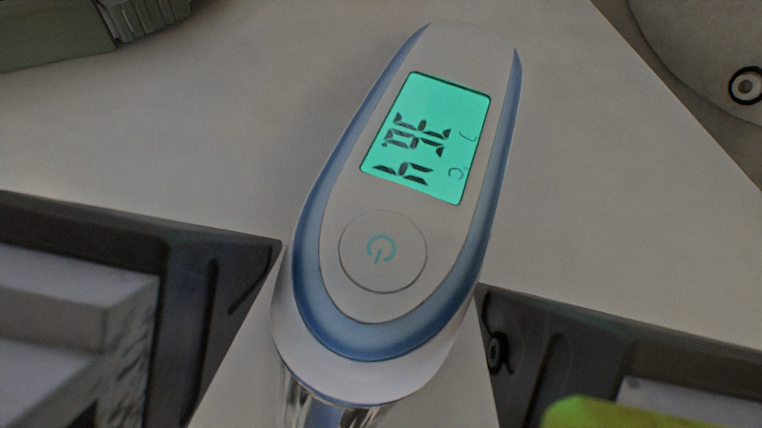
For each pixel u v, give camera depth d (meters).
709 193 0.158
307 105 0.161
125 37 0.160
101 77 0.158
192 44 0.171
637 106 0.178
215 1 0.186
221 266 0.060
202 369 0.062
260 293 0.122
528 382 0.063
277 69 0.169
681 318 0.131
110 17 0.154
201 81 0.162
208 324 0.060
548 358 0.060
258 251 0.079
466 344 0.121
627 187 0.156
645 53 0.248
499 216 0.144
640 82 0.186
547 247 0.139
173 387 0.051
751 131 0.205
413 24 0.192
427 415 0.110
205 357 0.061
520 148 0.160
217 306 0.062
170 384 0.050
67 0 0.144
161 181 0.138
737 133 0.211
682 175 0.161
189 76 0.162
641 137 0.169
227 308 0.067
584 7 0.212
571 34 0.199
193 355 0.058
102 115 0.149
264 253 0.088
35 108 0.148
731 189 0.160
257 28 0.180
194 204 0.135
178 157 0.143
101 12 0.151
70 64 0.160
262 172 0.143
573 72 0.185
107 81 0.157
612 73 0.188
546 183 0.153
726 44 0.201
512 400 0.067
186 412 0.061
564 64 0.188
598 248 0.141
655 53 0.242
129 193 0.135
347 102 0.163
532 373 0.063
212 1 0.186
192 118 0.152
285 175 0.144
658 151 0.166
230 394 0.108
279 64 0.170
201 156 0.144
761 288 0.139
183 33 0.174
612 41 0.200
